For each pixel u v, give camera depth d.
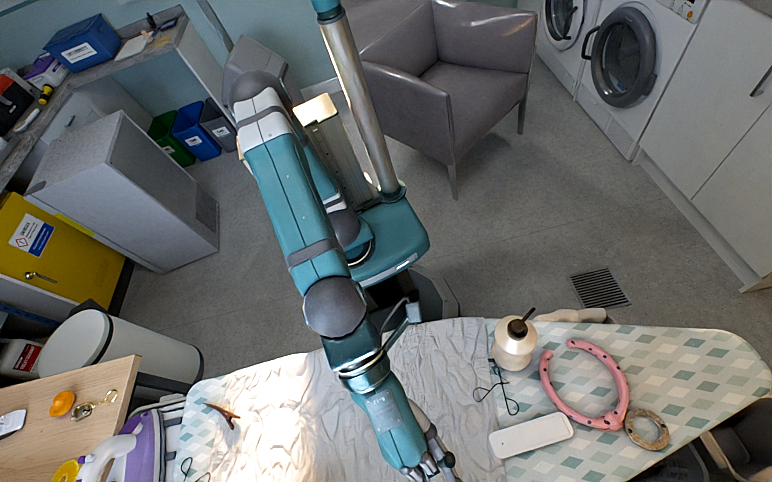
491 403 0.613
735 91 1.163
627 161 1.839
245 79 0.489
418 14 1.857
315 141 0.736
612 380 0.586
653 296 1.451
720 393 0.540
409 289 1.440
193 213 2.147
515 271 1.670
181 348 1.754
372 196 0.934
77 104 2.237
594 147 1.945
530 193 1.890
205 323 1.989
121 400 0.875
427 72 1.942
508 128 2.199
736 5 1.087
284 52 2.648
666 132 1.505
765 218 1.178
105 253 2.184
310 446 0.653
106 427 0.844
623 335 0.618
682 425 0.531
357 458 0.622
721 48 1.170
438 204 2.015
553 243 1.697
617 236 1.632
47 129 1.999
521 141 2.111
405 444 0.363
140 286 2.296
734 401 0.531
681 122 1.413
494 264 1.718
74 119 2.187
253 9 2.383
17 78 2.204
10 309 1.730
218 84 2.537
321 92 2.949
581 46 1.945
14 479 0.833
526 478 0.546
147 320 2.117
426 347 0.696
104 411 0.870
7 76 2.150
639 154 1.744
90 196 1.691
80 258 2.019
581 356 0.618
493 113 1.750
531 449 0.552
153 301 2.191
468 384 0.640
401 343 0.714
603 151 1.914
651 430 0.538
